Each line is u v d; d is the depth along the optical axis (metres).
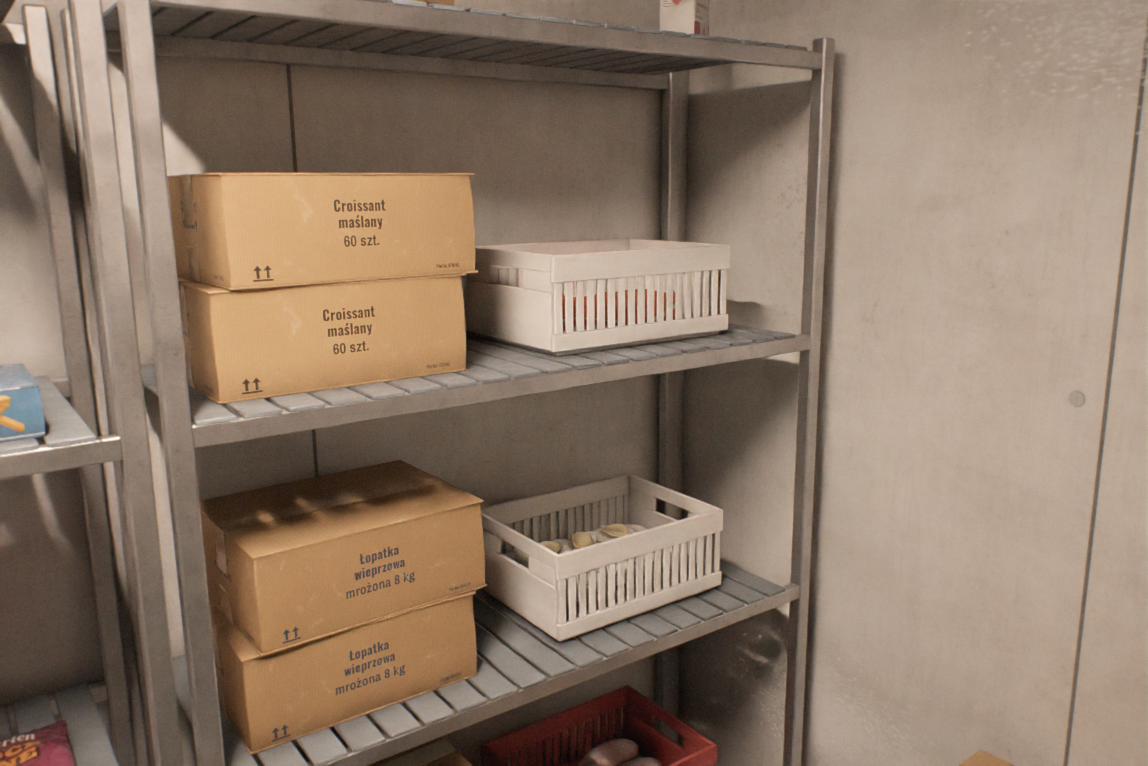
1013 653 1.623
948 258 1.628
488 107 1.811
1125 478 1.431
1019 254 1.523
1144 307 1.378
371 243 1.313
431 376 1.394
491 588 1.817
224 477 1.627
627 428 2.158
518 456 1.989
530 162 1.887
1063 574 1.531
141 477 1.110
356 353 1.326
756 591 1.868
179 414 1.124
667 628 1.703
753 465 2.085
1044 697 1.586
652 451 2.216
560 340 1.531
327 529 1.382
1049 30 1.439
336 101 1.635
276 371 1.262
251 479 1.656
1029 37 1.465
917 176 1.657
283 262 1.240
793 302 1.929
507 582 1.760
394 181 1.320
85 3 0.997
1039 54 1.456
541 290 1.536
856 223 1.776
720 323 1.741
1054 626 1.556
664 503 2.218
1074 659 1.535
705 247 1.687
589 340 1.566
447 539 1.472
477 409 1.909
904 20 1.639
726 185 2.042
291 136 1.598
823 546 1.947
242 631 1.370
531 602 1.696
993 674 1.660
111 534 1.533
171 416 1.119
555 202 1.939
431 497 1.521
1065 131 1.438
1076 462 1.490
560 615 1.631
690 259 1.671
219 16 1.271
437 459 1.873
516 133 1.857
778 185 1.922
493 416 1.935
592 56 1.708
